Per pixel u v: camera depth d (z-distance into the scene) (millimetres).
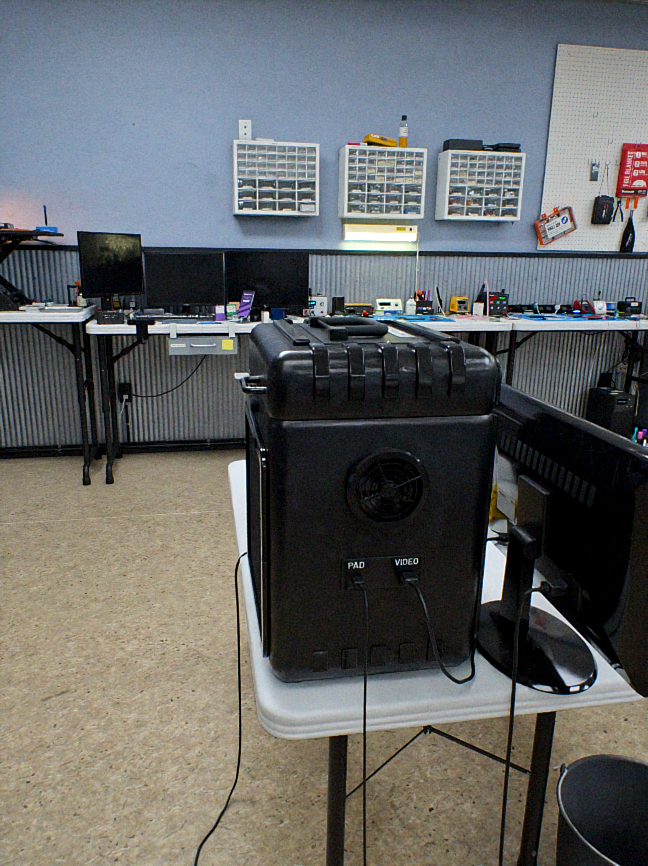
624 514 816
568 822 1169
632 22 4071
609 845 1372
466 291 4317
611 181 4300
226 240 3963
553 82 4078
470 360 871
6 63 3507
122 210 3809
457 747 1718
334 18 3748
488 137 4093
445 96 3978
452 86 3971
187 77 3688
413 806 1532
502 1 3895
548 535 996
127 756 1671
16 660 2055
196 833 1452
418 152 3889
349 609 935
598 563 874
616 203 4348
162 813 1503
